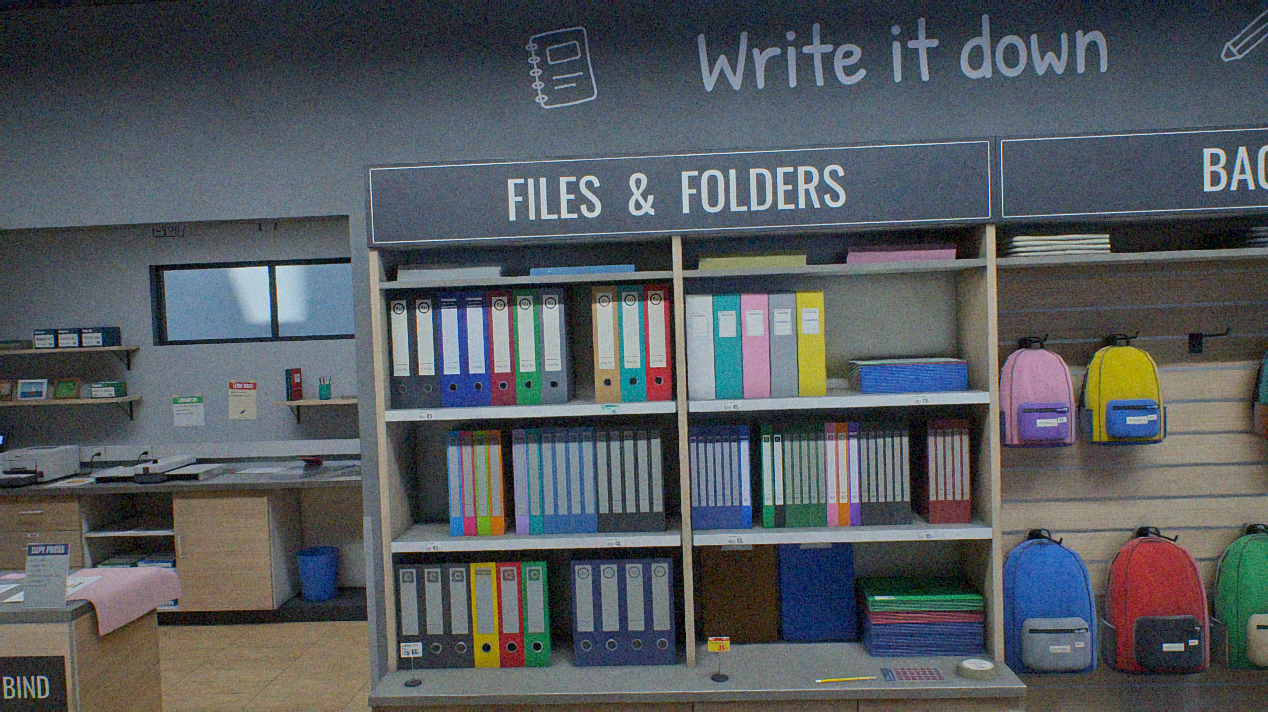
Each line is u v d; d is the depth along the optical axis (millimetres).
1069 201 2660
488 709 2655
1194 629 2810
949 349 3015
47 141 3160
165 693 4851
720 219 2712
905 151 2677
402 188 2754
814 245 3022
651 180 2717
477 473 2850
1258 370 2917
